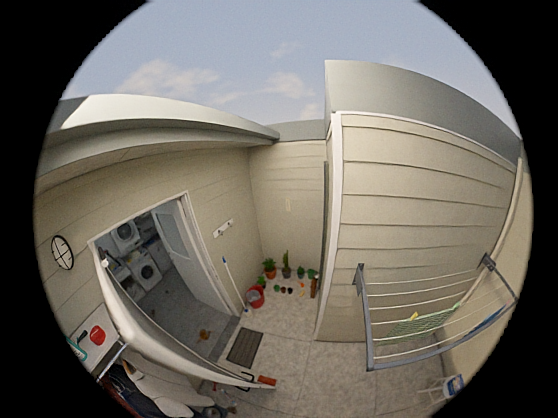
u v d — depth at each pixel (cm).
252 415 50.6
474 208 40.0
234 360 120.5
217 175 150.5
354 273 85.1
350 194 67.1
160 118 36.3
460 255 53.4
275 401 70.5
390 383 59.0
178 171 99.1
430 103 32.9
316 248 248.2
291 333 162.1
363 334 118.7
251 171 222.8
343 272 87.0
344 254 81.3
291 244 259.1
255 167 217.7
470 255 48.9
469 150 30.9
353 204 68.3
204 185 131.7
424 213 56.7
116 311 10.8
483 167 28.1
